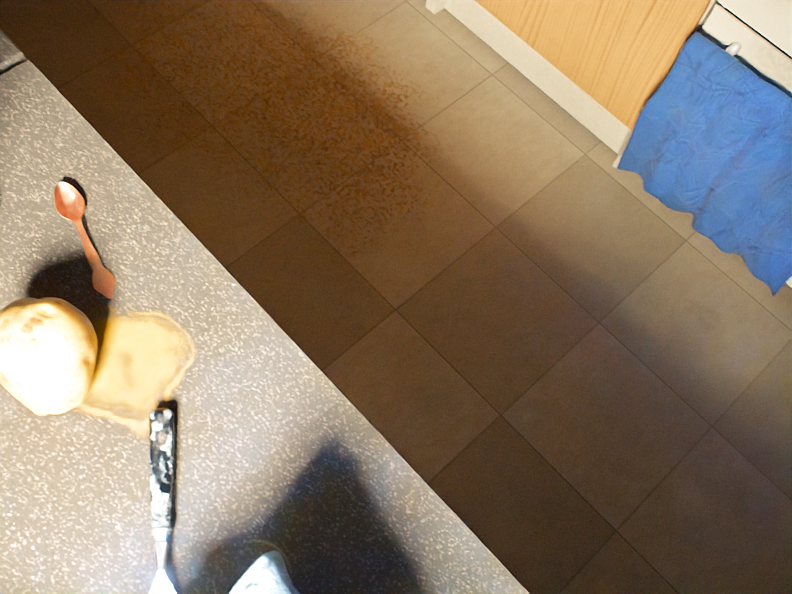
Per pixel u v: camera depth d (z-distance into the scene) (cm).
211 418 63.9
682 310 175.3
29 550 58.7
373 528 61.4
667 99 152.2
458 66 198.8
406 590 59.7
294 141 185.3
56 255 68.7
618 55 164.6
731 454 162.4
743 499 158.7
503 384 164.6
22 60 78.0
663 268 179.4
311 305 168.4
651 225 183.9
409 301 170.7
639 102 168.2
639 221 184.1
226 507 61.2
